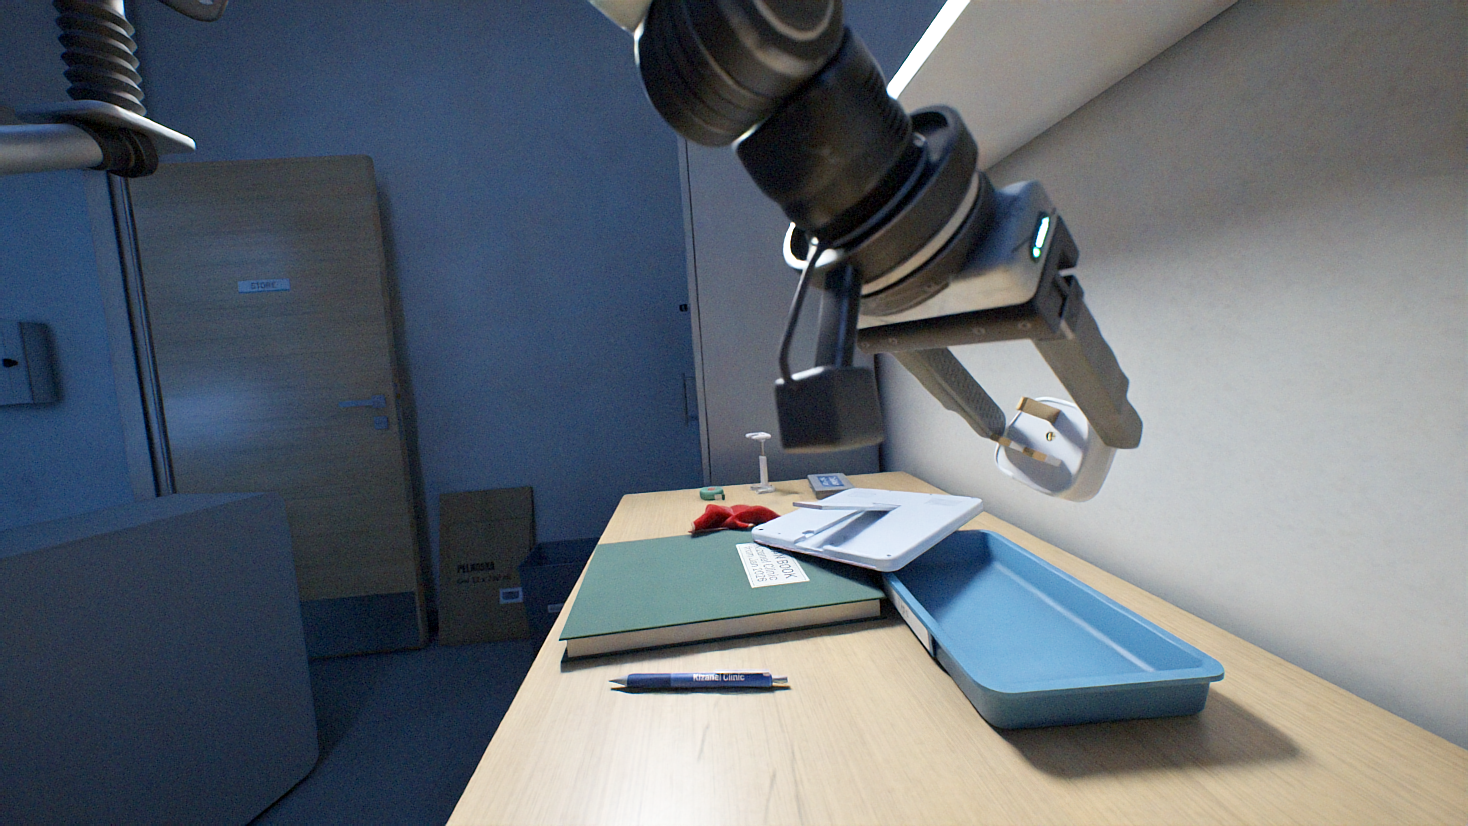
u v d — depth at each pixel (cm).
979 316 16.0
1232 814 23.0
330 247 183.5
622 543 59.4
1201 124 37.4
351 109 195.1
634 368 208.5
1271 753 26.1
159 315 181.6
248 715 121.3
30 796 88.0
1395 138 27.4
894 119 13.2
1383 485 28.9
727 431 103.6
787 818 24.4
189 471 185.9
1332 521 31.4
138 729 102.1
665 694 34.3
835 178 13.5
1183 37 38.0
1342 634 31.3
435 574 209.4
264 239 181.9
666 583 47.4
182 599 110.2
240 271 182.2
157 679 105.4
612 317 206.5
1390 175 27.7
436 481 206.8
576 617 42.0
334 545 190.9
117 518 110.6
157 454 186.7
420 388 203.9
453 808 121.5
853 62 12.1
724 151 99.7
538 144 200.2
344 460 188.9
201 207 179.9
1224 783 24.6
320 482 189.0
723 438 103.7
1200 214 37.9
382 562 192.4
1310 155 31.1
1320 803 23.2
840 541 48.7
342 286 184.6
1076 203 49.7
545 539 211.2
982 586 45.5
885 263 14.1
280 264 182.8
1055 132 51.8
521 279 203.3
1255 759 25.8
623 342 207.5
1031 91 44.5
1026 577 45.2
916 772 26.5
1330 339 30.8
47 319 193.8
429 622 209.4
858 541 48.0
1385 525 28.9
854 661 36.5
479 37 196.1
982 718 30.0
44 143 28.5
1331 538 31.5
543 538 211.1
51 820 90.2
